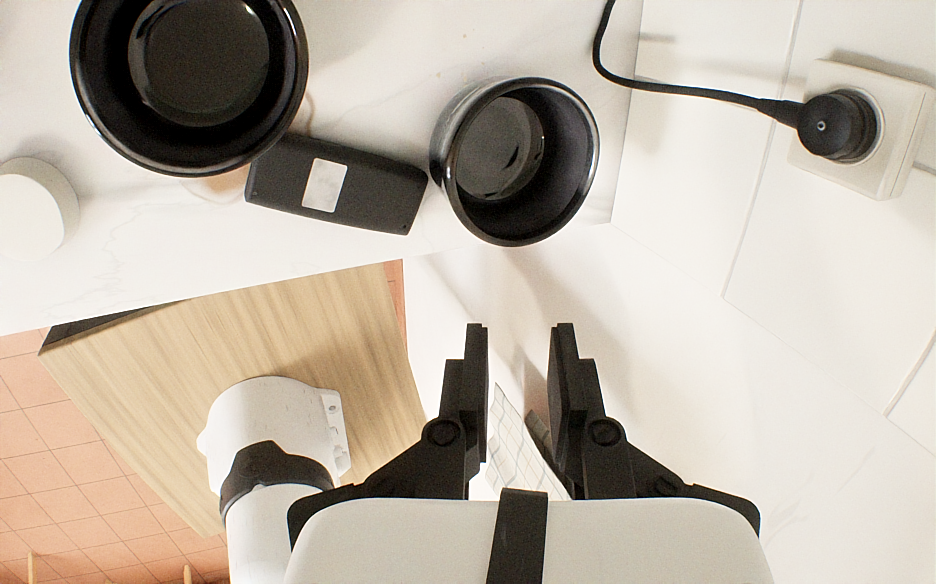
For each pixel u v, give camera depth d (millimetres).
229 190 310
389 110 331
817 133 202
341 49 295
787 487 320
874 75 189
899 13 187
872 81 190
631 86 322
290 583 79
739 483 368
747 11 277
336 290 487
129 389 436
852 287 252
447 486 110
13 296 270
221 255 330
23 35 205
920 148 197
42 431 1195
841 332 263
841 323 262
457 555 82
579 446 124
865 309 245
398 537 86
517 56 348
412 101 334
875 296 238
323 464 466
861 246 242
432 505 91
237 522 371
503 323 788
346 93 312
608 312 515
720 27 301
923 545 215
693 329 399
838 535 276
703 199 356
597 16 356
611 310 509
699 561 77
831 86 212
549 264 615
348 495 116
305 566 81
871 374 245
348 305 502
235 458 422
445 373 150
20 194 227
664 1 342
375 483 115
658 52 363
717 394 382
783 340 307
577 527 85
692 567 76
